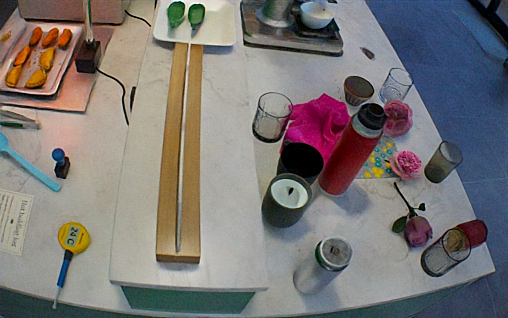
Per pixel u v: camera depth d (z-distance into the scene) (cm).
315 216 78.5
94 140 81.2
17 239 57.5
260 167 86.1
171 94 65.5
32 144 75.4
